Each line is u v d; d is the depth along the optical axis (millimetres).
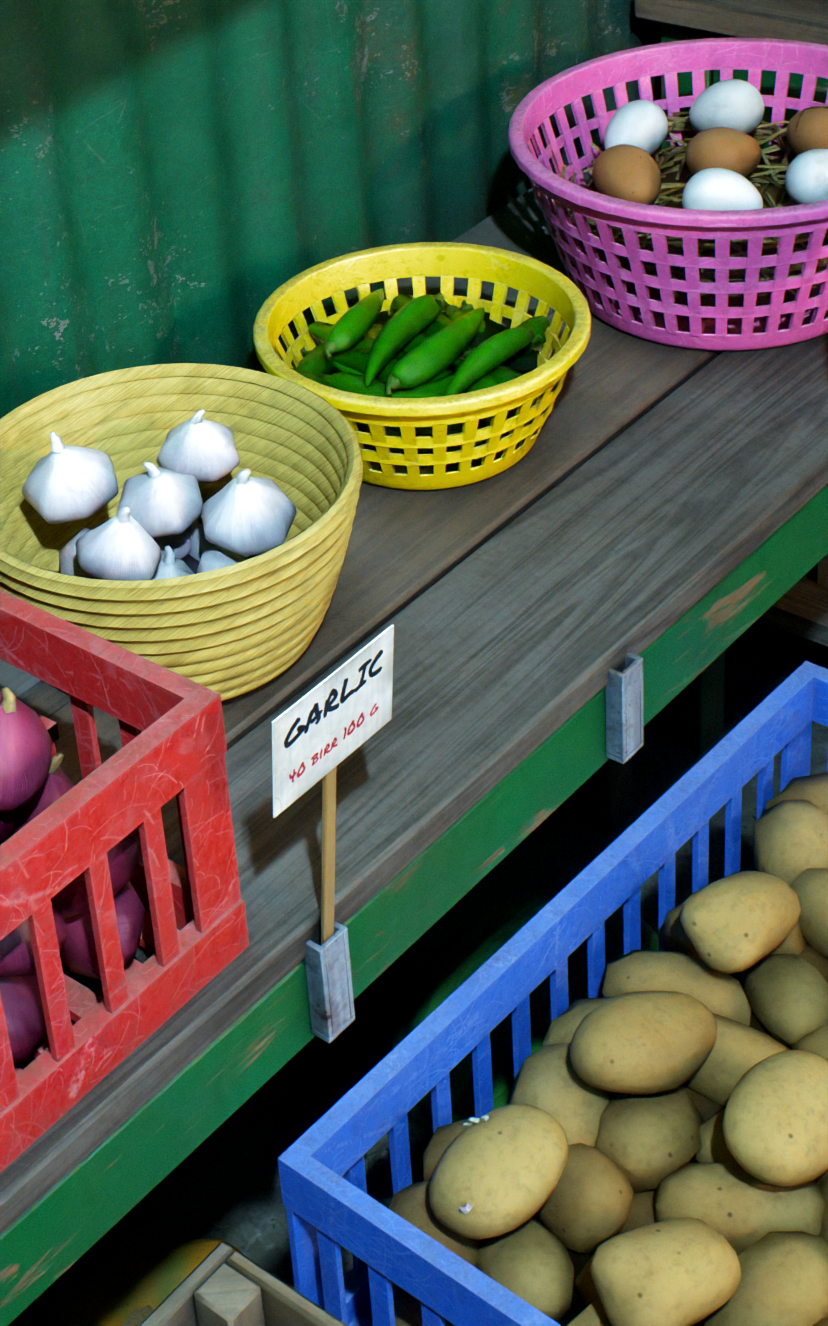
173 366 1433
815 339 1586
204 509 1326
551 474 1486
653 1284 1096
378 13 1687
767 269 1548
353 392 1493
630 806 2163
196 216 1595
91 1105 1081
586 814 2159
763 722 1428
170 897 1099
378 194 1751
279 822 1233
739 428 1503
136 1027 1103
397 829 1216
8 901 1006
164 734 1062
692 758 2229
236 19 1576
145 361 1594
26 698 1358
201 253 1609
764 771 1462
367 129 1716
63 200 1494
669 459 1483
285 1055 1186
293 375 1465
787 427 1496
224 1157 1887
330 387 1446
